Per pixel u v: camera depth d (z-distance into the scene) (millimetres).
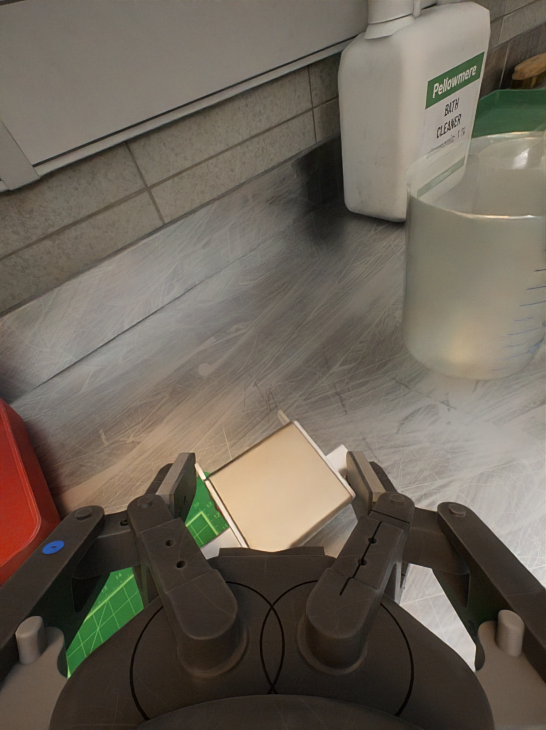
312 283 381
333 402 268
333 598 73
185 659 68
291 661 69
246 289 400
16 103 239
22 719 65
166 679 65
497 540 101
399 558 99
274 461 151
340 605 72
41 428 315
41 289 331
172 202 377
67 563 93
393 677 66
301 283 386
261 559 95
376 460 230
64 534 104
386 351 293
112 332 383
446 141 391
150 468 262
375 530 98
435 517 119
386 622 77
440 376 264
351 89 362
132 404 312
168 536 96
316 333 325
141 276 375
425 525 115
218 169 394
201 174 383
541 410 230
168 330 377
